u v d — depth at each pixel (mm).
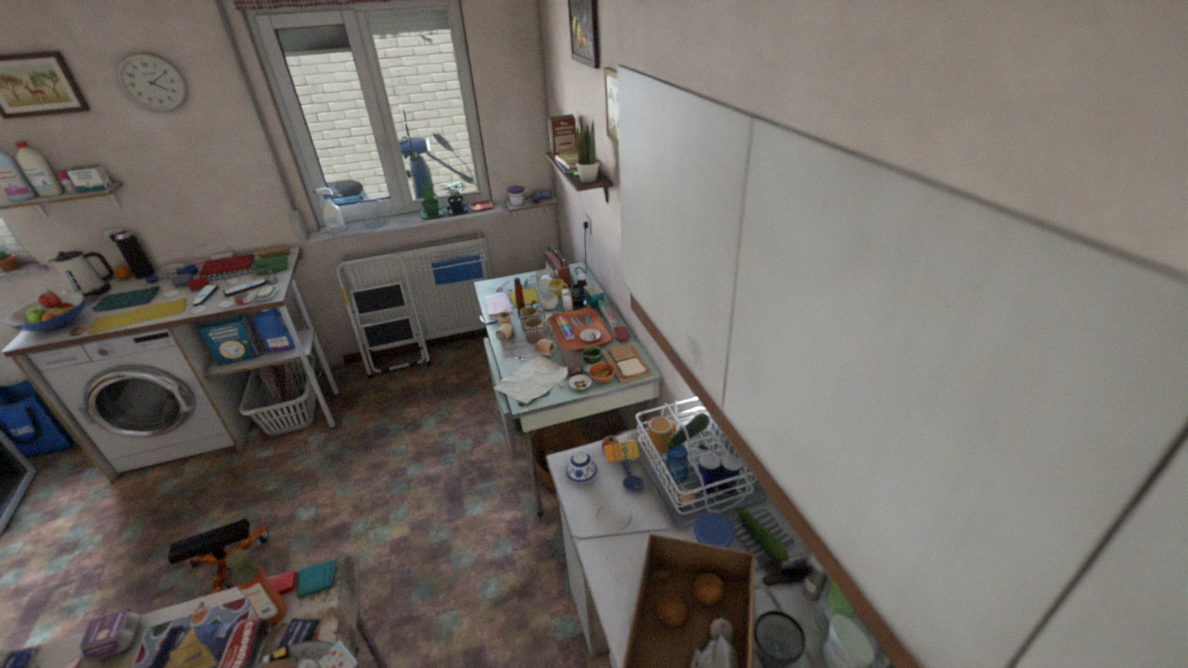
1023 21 419
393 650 2161
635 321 2563
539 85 3254
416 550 2531
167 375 2788
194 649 1401
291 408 3120
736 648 1272
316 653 1343
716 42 830
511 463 2953
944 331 547
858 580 773
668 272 1206
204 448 3086
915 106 524
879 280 616
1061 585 485
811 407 794
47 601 2397
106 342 2631
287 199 3132
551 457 1803
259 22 2724
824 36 617
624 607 1372
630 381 2336
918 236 553
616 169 2368
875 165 586
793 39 667
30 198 2663
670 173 1087
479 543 2548
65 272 2752
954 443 564
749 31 747
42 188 2653
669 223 1144
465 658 2124
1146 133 362
